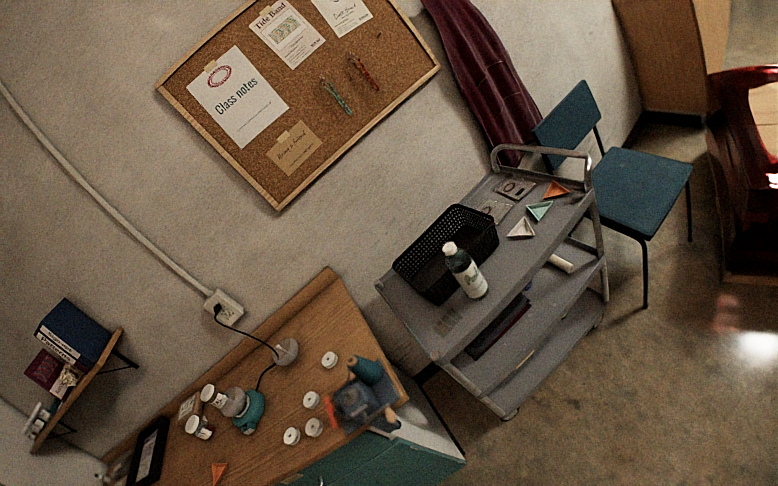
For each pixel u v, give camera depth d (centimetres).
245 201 88.2
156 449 86.2
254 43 73.5
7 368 79.2
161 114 74.0
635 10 89.2
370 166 94.8
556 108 90.3
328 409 53.0
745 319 42.1
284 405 71.7
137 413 102.6
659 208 66.3
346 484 68.1
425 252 90.9
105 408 97.9
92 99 66.5
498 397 94.6
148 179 78.4
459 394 119.8
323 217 96.2
